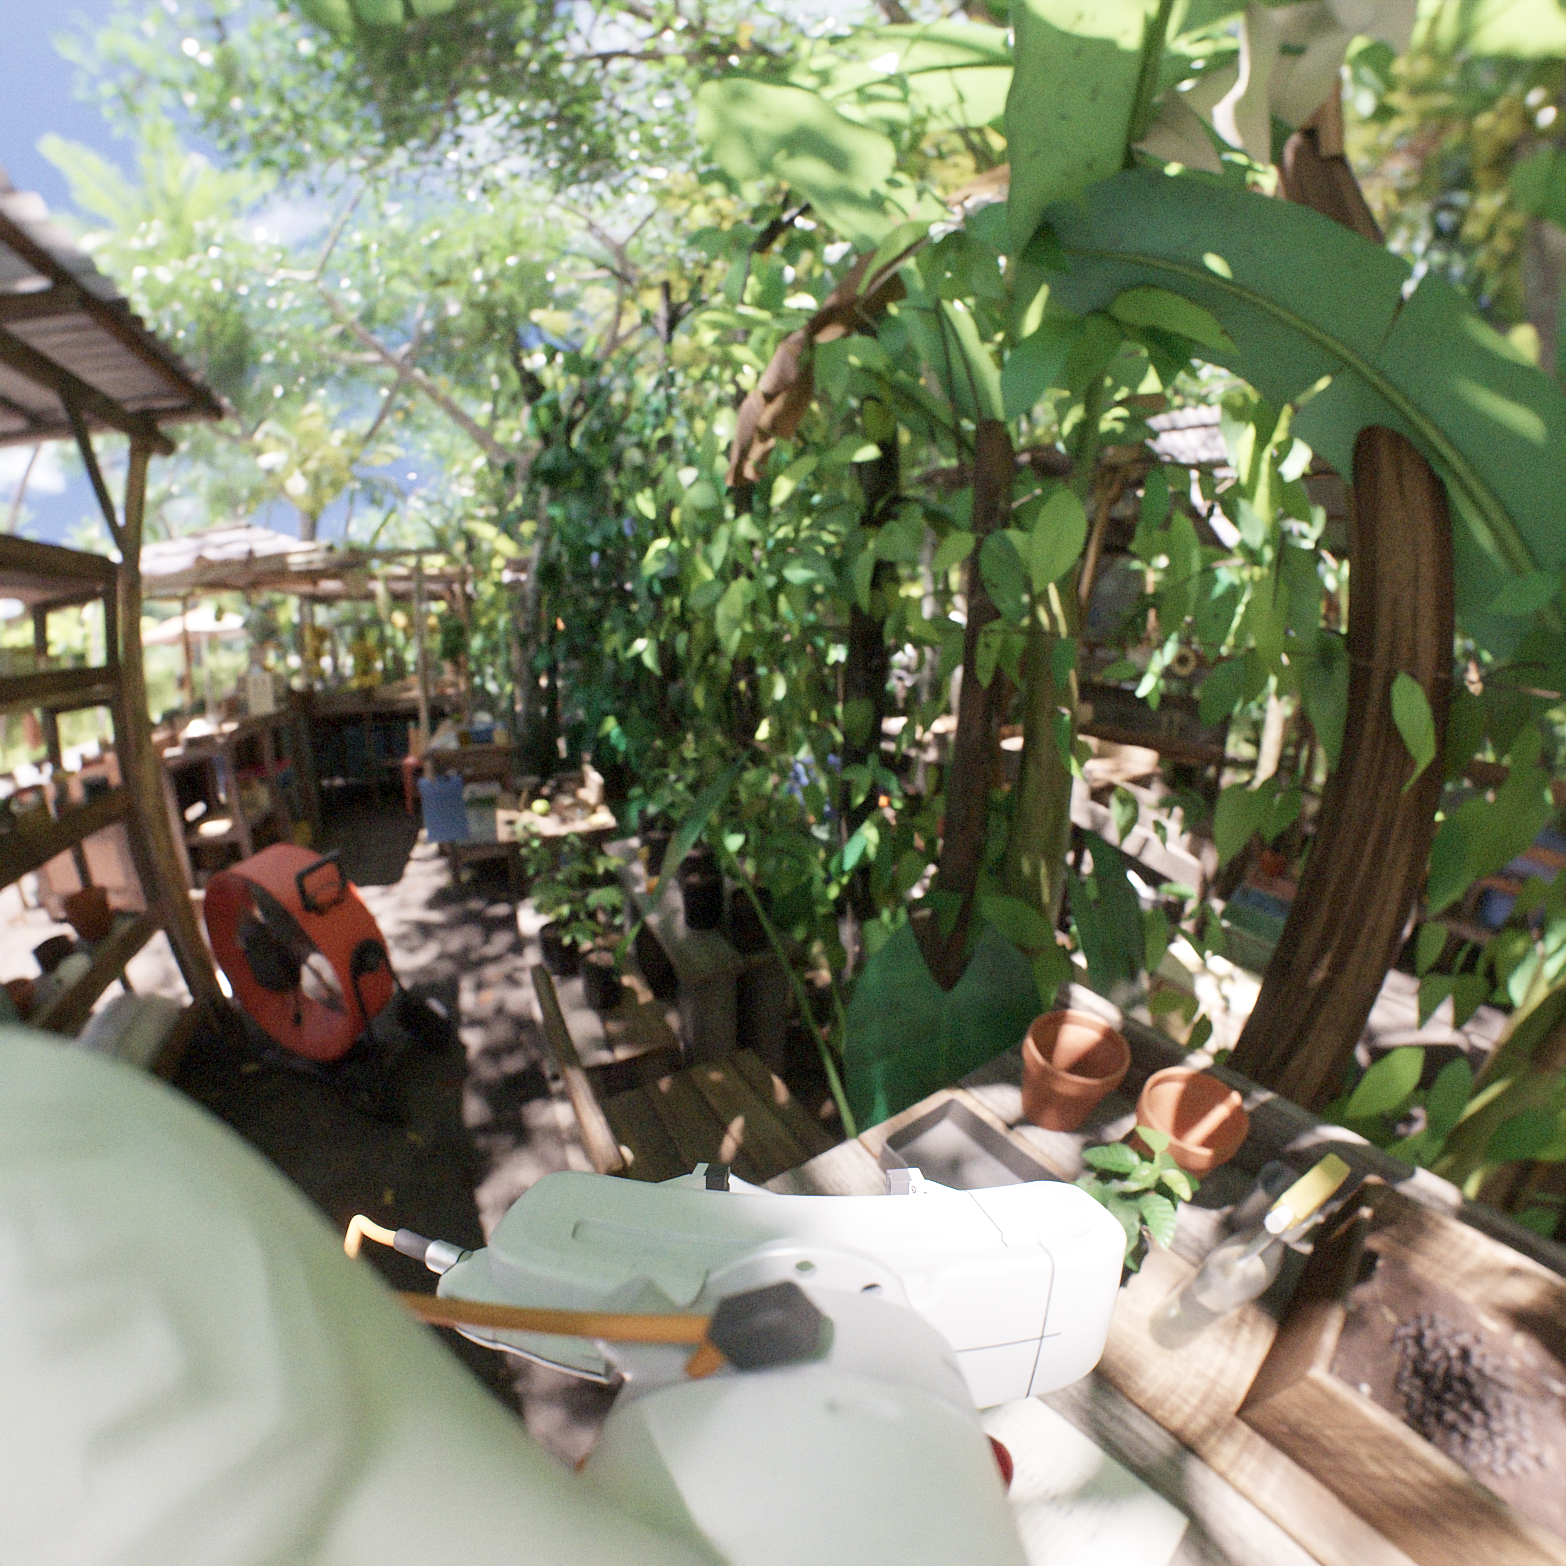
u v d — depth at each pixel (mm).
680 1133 823
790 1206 145
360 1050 1296
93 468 511
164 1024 896
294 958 1109
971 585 912
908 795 3068
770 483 1839
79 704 776
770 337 873
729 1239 123
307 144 1755
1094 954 660
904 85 531
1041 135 229
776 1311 54
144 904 1644
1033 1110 474
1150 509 526
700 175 1112
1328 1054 390
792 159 579
